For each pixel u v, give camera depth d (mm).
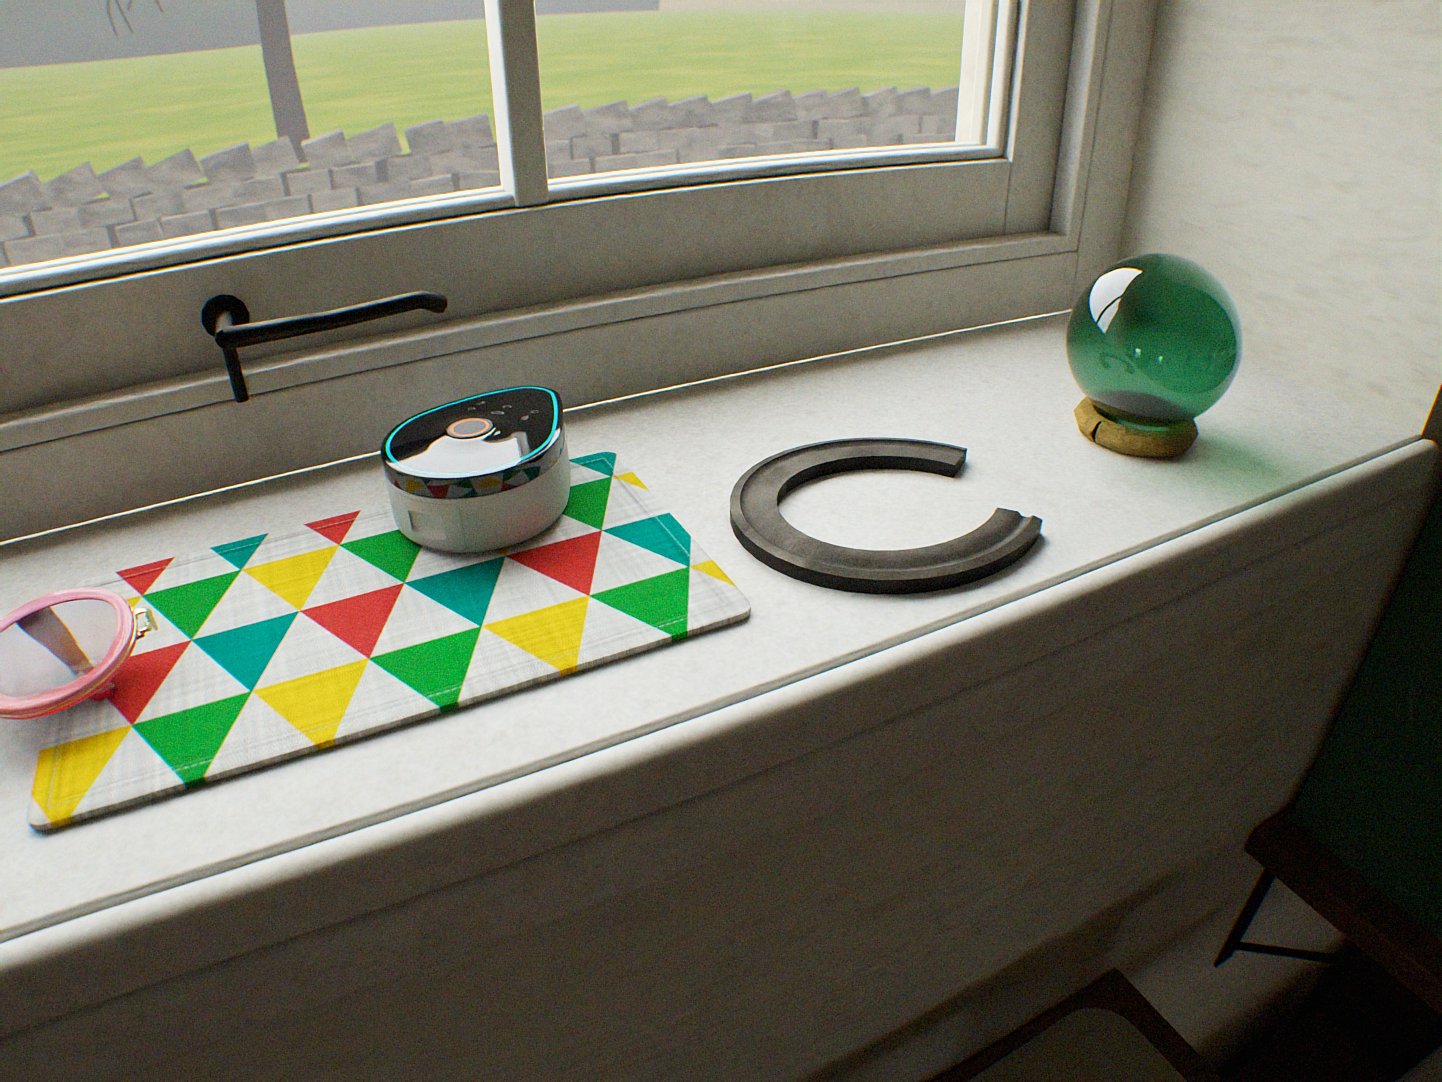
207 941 245
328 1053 312
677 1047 419
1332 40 476
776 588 369
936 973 510
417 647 333
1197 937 743
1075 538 397
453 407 422
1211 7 535
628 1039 396
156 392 412
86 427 402
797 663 329
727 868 364
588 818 291
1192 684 486
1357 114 475
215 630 342
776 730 313
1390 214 474
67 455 403
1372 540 480
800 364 571
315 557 385
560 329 494
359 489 444
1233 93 539
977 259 601
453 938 287
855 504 424
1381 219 479
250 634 339
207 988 251
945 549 377
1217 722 530
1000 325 633
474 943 293
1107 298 675
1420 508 538
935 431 488
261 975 258
